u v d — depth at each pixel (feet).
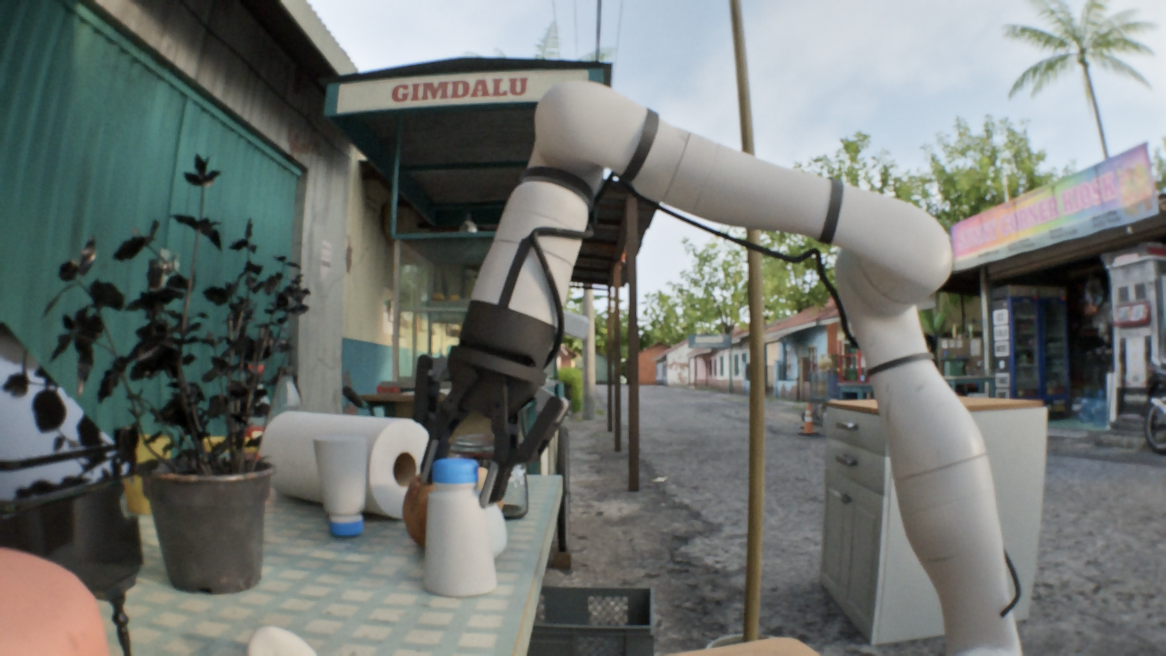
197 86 8.967
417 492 2.222
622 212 19.649
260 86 11.092
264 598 1.493
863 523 6.947
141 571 1.521
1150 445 15.632
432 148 11.404
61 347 1.096
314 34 9.761
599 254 27.973
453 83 8.130
